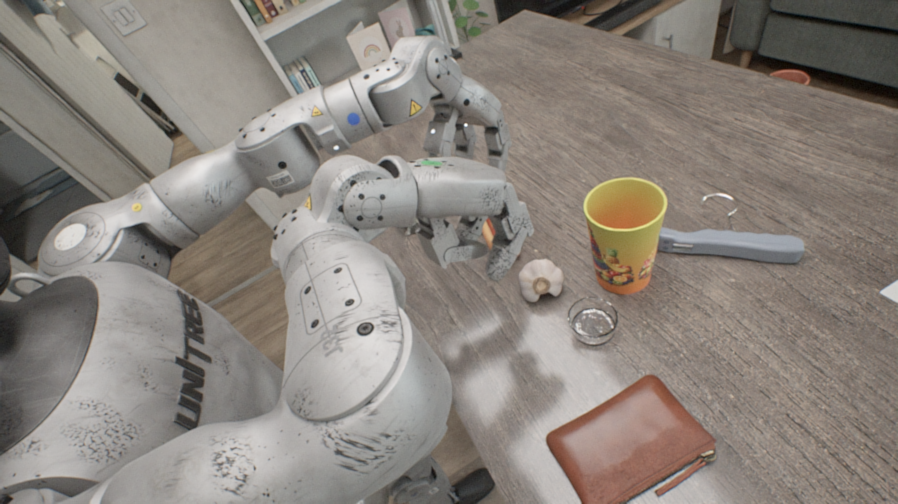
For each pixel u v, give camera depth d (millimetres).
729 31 1892
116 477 171
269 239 2296
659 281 492
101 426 225
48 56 2696
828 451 344
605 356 454
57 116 2638
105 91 3155
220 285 2161
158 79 1403
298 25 1458
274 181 403
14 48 2444
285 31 1452
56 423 217
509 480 405
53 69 2670
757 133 593
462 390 482
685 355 429
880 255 432
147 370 263
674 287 481
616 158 652
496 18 1786
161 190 364
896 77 1416
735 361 410
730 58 2040
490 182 318
